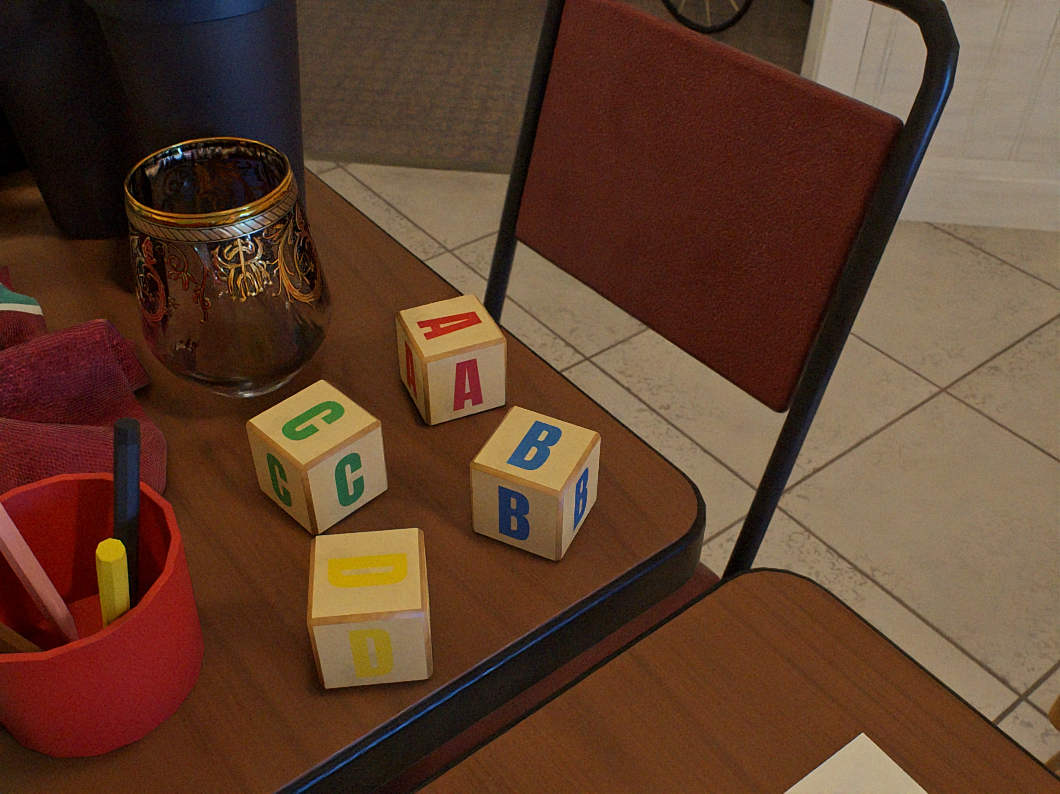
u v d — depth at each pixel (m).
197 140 0.460
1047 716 1.215
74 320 0.533
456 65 2.558
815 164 0.685
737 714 0.365
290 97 0.495
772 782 0.346
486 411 0.484
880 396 1.639
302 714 0.364
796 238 0.707
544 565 0.415
